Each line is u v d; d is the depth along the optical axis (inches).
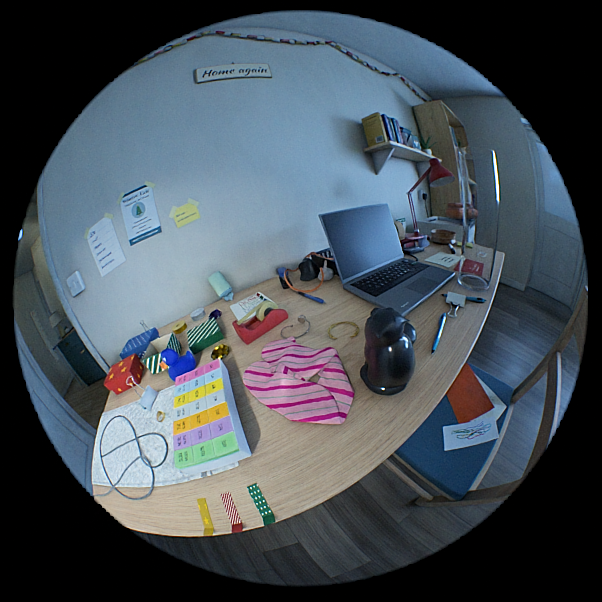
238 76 13.81
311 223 31.97
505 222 40.69
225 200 23.76
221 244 25.96
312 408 9.28
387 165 35.24
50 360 33.08
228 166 21.80
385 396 9.08
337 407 9.06
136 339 18.30
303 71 17.30
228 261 27.44
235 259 27.89
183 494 4.67
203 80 11.72
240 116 18.66
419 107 28.73
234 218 25.47
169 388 12.40
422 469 9.58
